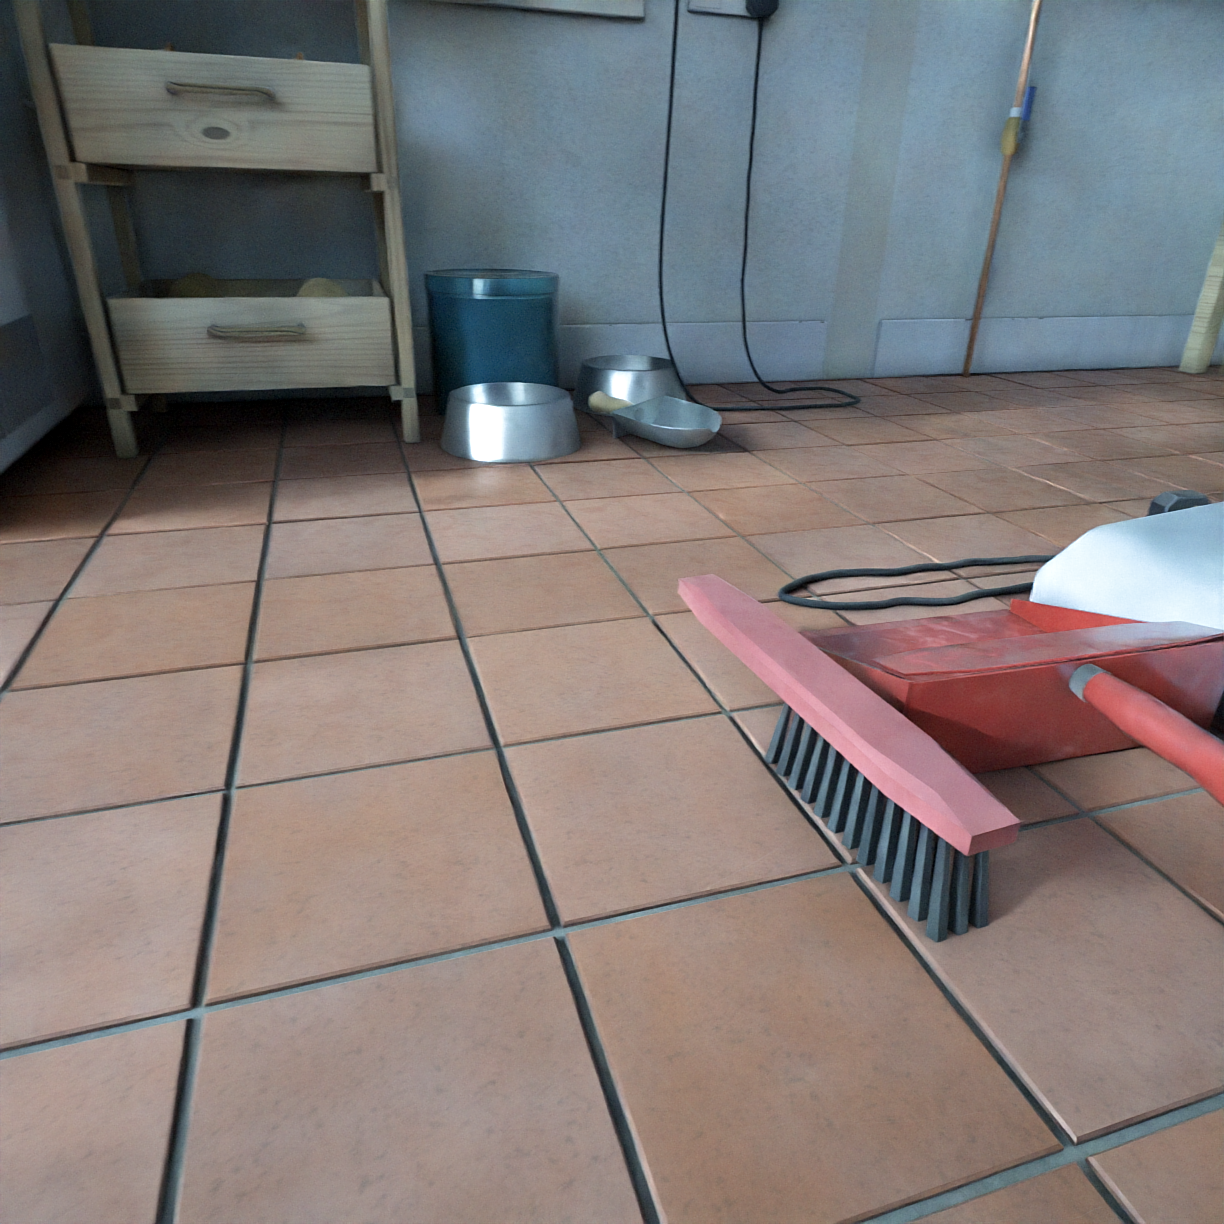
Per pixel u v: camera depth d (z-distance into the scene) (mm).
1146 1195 291
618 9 1295
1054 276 1743
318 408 1348
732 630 527
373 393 1431
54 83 907
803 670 480
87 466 1033
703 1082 325
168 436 1173
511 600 716
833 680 470
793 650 501
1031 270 1721
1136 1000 364
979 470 1110
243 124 964
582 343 1502
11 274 948
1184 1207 288
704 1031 345
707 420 1171
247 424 1244
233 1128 305
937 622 691
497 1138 304
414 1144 301
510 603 711
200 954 377
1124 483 1072
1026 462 1155
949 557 827
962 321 1713
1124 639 521
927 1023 351
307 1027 343
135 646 627
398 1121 309
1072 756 524
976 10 1476
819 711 446
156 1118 308
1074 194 1679
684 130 1414
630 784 492
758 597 732
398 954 377
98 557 779
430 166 1324
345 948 379
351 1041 338
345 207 1312
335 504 926
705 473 1071
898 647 648
